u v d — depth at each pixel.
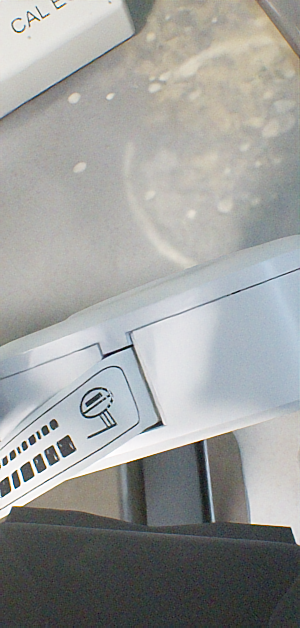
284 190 0.292
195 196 0.300
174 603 0.057
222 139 0.303
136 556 0.063
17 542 0.064
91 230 0.306
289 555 0.066
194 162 0.303
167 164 0.305
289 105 0.300
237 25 0.312
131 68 0.319
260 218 0.292
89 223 0.307
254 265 0.105
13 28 0.291
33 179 0.317
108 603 0.056
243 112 0.303
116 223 0.304
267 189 0.294
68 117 0.320
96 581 0.059
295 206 0.290
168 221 0.300
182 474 0.250
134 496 0.211
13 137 0.324
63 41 0.295
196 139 0.305
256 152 0.298
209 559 0.064
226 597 0.058
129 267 0.299
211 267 0.109
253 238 0.291
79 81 0.323
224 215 0.295
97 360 0.114
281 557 0.065
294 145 0.295
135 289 0.125
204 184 0.300
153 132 0.310
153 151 0.308
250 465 0.272
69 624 0.053
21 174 0.319
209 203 0.298
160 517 0.223
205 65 0.312
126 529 0.069
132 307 0.112
